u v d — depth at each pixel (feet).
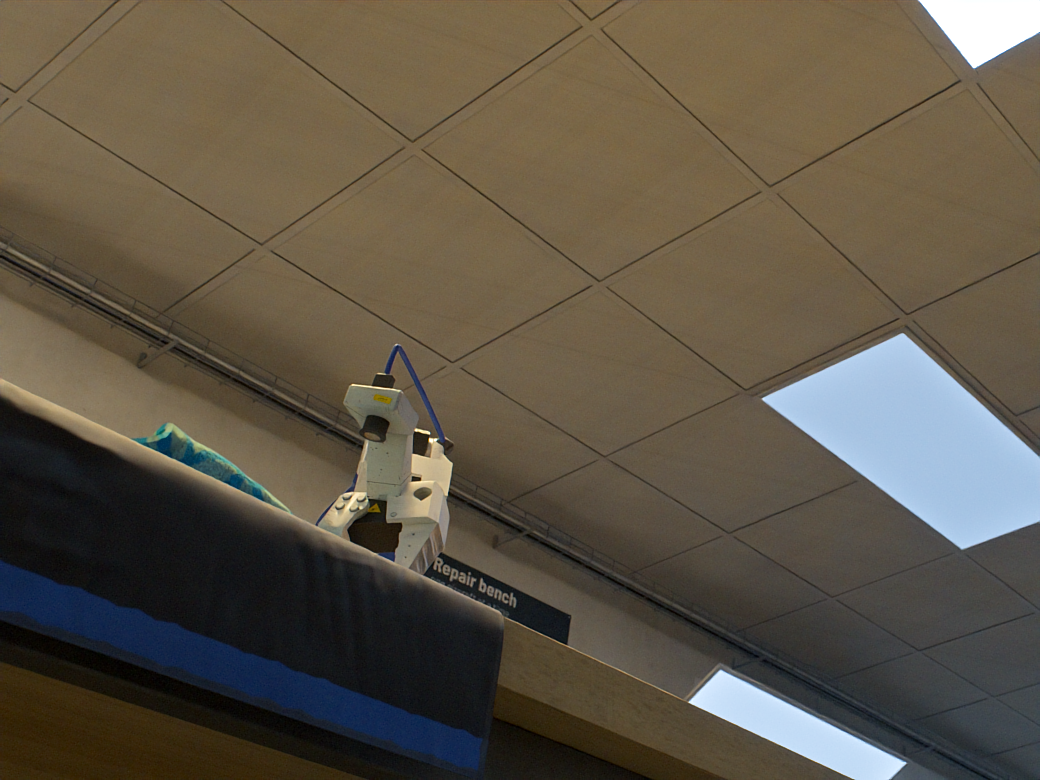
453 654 2.246
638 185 10.602
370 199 10.618
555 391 12.836
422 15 9.181
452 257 11.216
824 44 9.516
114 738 2.470
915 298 11.886
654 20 9.286
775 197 10.756
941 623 17.351
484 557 14.154
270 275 11.316
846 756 17.314
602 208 10.800
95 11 9.054
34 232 10.788
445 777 2.313
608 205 10.774
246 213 10.697
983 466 14.167
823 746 16.973
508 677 2.360
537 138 10.151
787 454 13.900
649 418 13.269
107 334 11.360
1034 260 11.509
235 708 2.029
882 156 10.438
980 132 10.268
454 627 2.267
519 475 14.042
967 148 10.402
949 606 16.952
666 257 11.313
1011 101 10.019
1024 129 10.259
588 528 15.003
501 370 12.529
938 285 11.749
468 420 13.180
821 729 16.759
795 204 10.842
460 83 9.685
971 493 14.614
